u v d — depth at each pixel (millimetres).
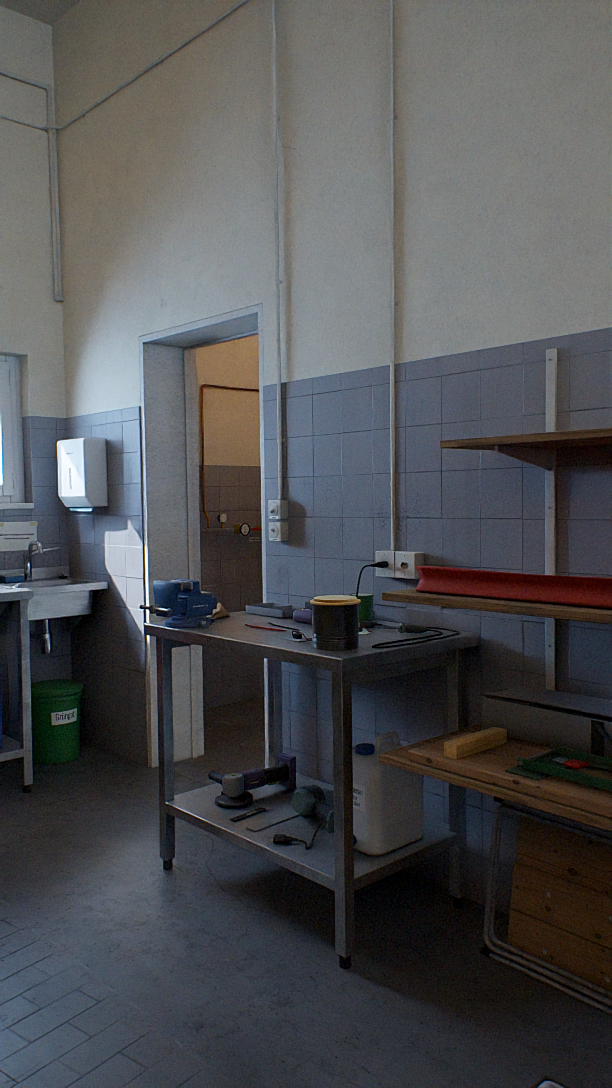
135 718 4259
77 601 4315
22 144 4477
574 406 2437
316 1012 2194
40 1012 2220
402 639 2595
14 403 4565
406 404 2890
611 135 2338
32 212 4519
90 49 4296
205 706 5345
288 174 3282
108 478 4353
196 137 3696
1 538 4448
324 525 3208
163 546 4188
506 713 2392
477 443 2295
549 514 2496
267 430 3425
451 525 2773
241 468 5483
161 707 3005
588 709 2232
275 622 2987
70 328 4586
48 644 4329
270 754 3369
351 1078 1950
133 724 4275
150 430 4122
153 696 4174
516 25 2538
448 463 2771
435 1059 2012
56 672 4674
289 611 3098
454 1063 1998
